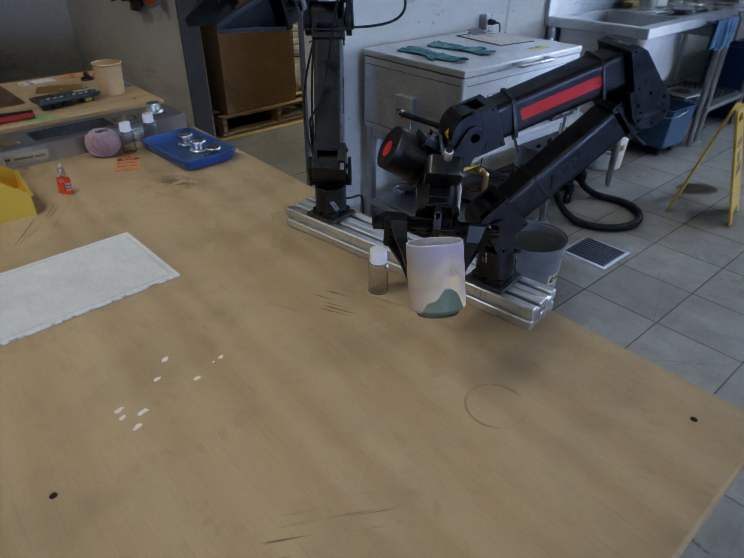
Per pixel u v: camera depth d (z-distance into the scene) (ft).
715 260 9.096
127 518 2.008
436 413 2.437
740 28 12.606
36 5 16.381
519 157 10.877
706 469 2.191
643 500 2.074
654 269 8.859
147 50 13.496
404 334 2.899
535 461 2.222
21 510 2.034
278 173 4.725
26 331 2.890
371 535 1.954
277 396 2.522
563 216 10.430
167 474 2.167
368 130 9.061
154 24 12.694
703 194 11.275
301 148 13.468
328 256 3.567
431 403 2.487
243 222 3.963
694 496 2.089
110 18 14.594
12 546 1.918
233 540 1.938
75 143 5.031
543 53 8.138
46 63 17.123
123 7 13.700
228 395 2.526
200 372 2.654
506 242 2.825
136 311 3.064
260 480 2.145
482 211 2.810
